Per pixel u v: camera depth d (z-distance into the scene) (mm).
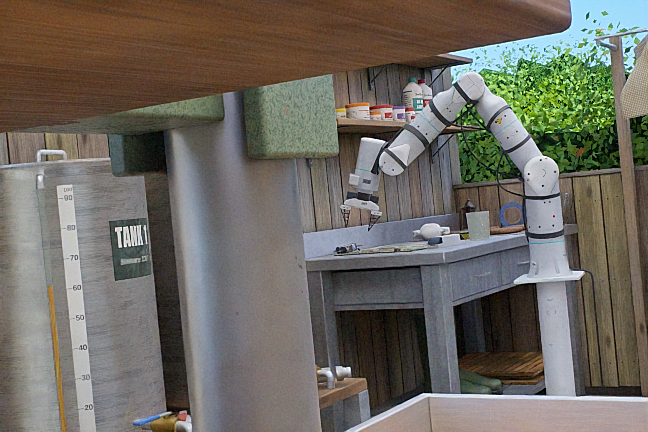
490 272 3782
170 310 2774
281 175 512
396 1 183
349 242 4120
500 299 5040
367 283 3747
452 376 3499
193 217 504
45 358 2206
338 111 3960
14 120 312
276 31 201
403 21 204
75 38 189
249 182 500
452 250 3514
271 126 476
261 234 502
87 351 2226
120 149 521
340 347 4058
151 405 2343
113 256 2274
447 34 225
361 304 3782
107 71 232
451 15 202
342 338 4085
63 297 2212
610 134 5872
